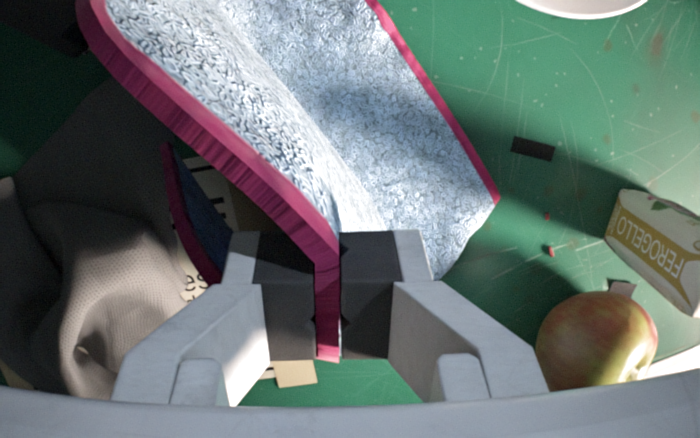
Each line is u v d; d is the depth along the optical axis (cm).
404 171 28.8
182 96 8.0
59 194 28.8
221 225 23.3
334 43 26.0
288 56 26.3
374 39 25.9
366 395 33.7
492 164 29.5
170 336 7.3
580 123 29.0
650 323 27.4
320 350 9.8
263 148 8.8
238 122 8.8
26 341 28.8
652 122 29.1
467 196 28.6
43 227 28.6
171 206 17.3
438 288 8.5
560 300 32.2
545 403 5.5
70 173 28.5
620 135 29.3
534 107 28.6
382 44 26.3
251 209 29.6
